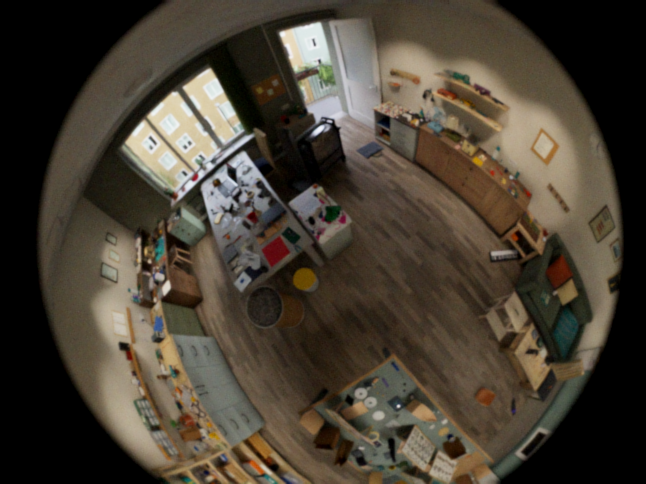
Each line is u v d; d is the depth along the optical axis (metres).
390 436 0.961
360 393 1.209
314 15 1.428
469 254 2.128
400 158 2.970
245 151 2.942
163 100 1.414
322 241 1.895
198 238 3.090
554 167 0.875
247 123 2.558
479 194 1.988
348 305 2.237
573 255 0.934
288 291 2.454
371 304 2.186
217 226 2.182
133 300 1.569
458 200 2.457
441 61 1.299
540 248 1.359
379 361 1.892
